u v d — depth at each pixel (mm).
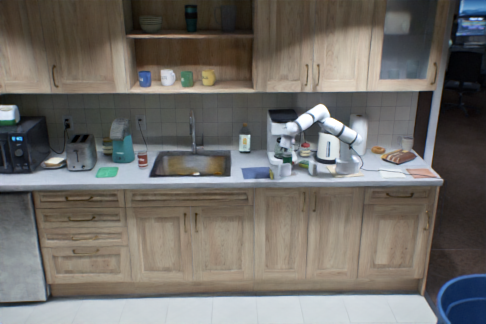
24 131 3328
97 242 3462
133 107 3717
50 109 3711
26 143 3330
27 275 3496
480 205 5053
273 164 3543
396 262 3569
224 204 3379
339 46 3278
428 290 3744
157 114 3740
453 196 5246
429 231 3483
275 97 3711
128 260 3518
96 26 3204
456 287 2492
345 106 3747
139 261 3523
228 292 3705
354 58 3313
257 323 3398
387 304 3589
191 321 3420
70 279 3563
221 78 3627
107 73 3311
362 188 3357
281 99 3718
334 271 3585
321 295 3683
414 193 3379
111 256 3511
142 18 3278
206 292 3701
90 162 3451
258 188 3342
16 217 3337
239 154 3760
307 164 3483
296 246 3507
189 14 3312
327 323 3398
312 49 3280
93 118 3741
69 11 3169
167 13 3460
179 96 3694
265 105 3732
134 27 3489
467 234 4514
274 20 3213
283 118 3432
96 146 3820
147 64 3581
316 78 3348
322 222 3449
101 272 3557
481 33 9709
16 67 3287
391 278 3691
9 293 3544
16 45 3237
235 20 3485
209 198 3370
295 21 3216
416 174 3363
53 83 3326
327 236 3484
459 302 2522
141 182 3280
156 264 3536
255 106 3733
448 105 8302
